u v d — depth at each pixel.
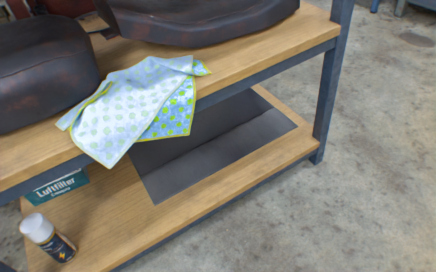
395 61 1.369
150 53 0.664
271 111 1.036
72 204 0.868
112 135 0.496
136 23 0.562
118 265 0.756
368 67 1.360
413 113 1.127
